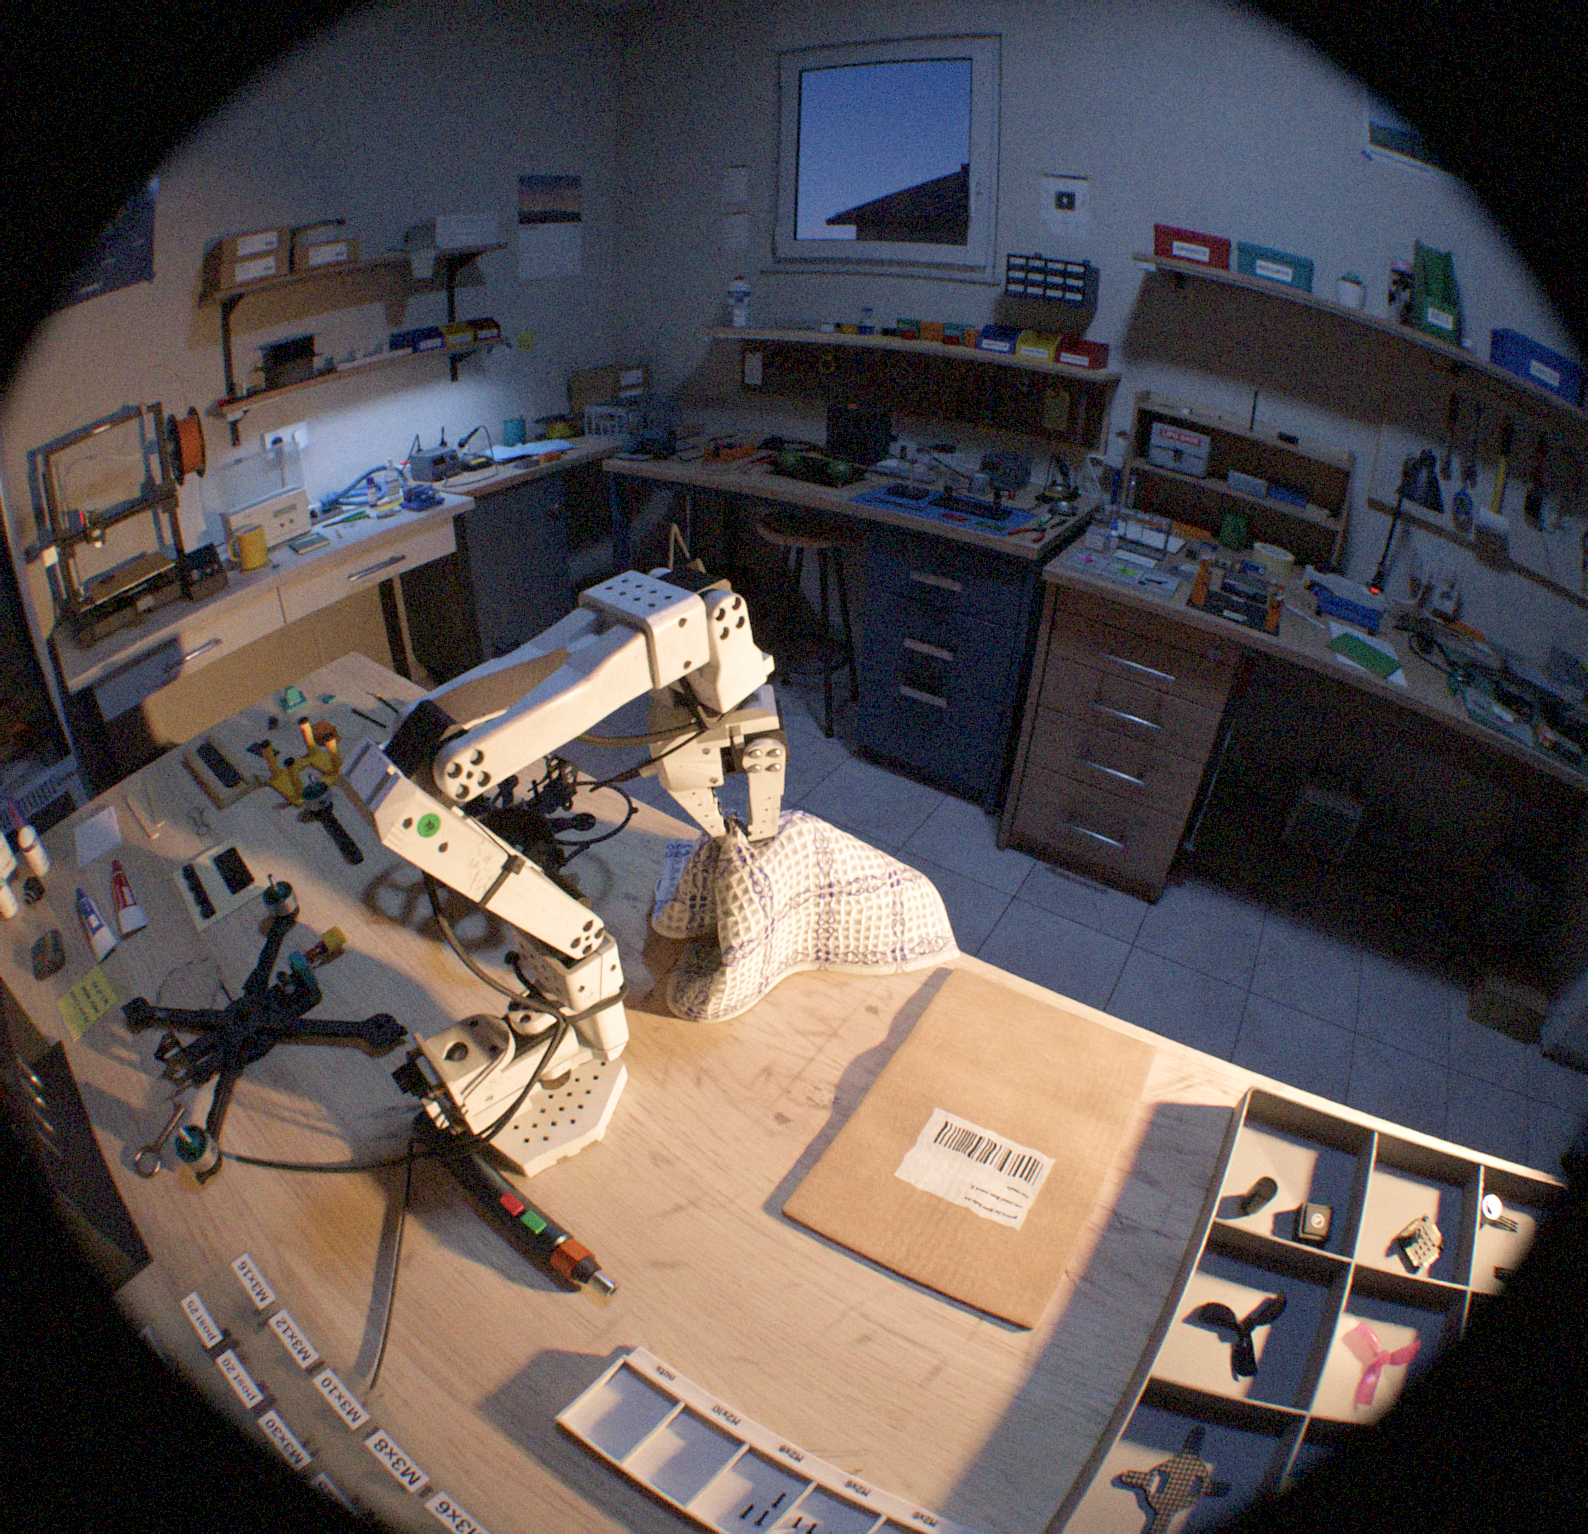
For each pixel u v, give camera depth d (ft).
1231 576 5.061
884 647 6.626
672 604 1.074
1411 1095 4.004
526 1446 0.776
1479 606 4.977
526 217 7.190
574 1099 1.317
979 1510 0.712
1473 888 5.782
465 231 6.114
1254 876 6.101
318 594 5.401
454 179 6.183
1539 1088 3.688
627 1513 0.700
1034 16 4.524
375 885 1.815
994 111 5.443
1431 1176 1.068
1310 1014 4.784
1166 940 5.518
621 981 1.282
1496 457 4.252
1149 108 4.590
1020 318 6.438
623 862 1.949
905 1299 1.056
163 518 5.215
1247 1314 0.933
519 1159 1.196
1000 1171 1.249
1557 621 4.443
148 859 1.788
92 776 5.220
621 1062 1.397
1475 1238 0.854
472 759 0.909
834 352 7.596
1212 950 5.405
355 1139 1.216
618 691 1.054
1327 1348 0.785
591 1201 1.190
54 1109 1.009
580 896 1.197
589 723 1.026
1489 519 4.402
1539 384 3.314
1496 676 4.161
